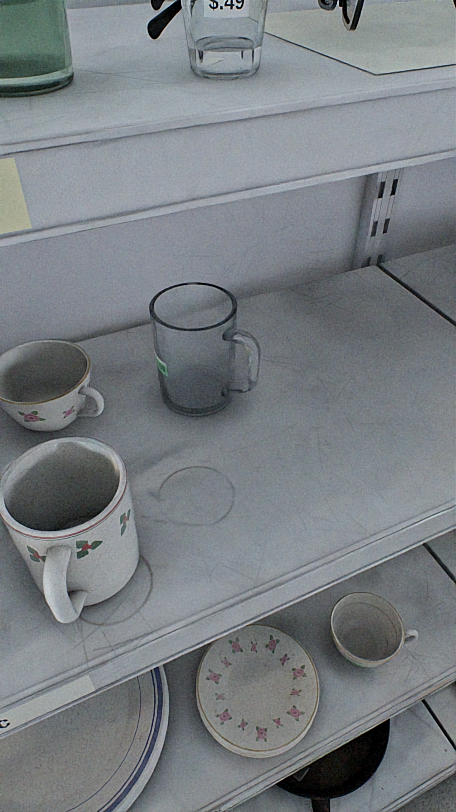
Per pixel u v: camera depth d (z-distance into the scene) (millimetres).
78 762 614
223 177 251
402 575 806
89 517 443
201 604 399
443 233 808
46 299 605
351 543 435
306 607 771
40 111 242
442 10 419
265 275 715
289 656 693
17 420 494
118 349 615
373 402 552
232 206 632
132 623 389
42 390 549
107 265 611
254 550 431
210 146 240
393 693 689
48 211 228
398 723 969
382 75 285
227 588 408
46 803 587
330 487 476
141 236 607
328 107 252
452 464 494
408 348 616
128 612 395
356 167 279
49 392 549
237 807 882
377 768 880
